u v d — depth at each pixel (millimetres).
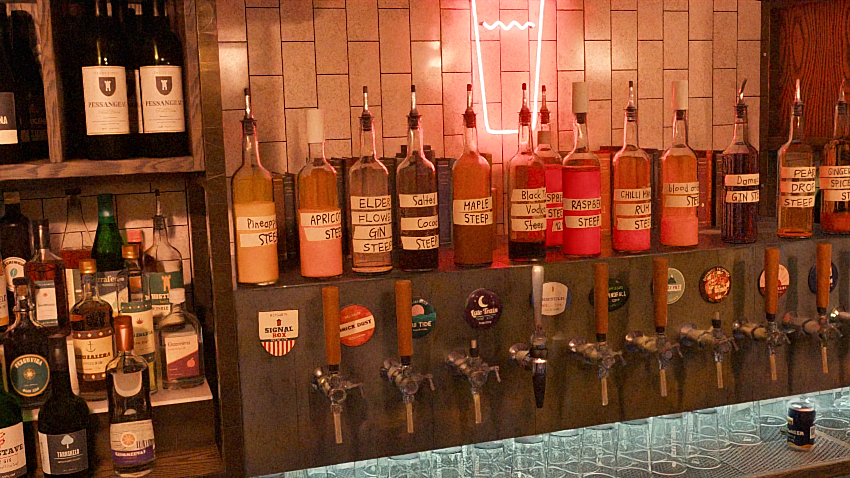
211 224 1636
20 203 1983
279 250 2028
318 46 2148
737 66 2520
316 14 2138
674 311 1991
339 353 1649
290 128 2150
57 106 1537
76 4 1961
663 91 2456
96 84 1573
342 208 2062
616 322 1948
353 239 1786
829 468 2220
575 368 1929
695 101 2489
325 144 2181
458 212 1838
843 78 2115
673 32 2443
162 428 1809
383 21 2191
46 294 1871
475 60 2276
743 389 2074
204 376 1969
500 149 2324
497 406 1881
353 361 1772
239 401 1690
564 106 2367
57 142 1543
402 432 1821
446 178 2135
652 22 2420
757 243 2055
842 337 2147
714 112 2513
